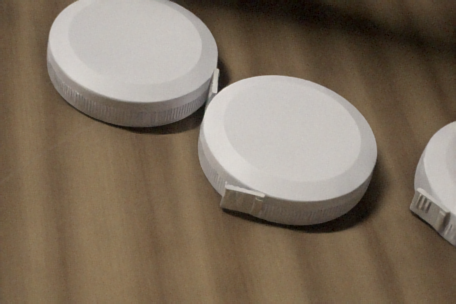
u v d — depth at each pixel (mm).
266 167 288
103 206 285
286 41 349
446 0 381
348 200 293
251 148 292
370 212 301
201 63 315
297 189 286
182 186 296
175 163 301
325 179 289
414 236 298
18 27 331
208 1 357
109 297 265
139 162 299
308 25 357
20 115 304
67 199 285
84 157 297
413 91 342
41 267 268
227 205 289
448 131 313
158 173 297
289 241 288
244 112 302
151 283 270
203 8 354
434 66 353
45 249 272
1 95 308
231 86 312
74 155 297
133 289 268
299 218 289
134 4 328
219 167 290
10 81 313
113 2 327
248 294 273
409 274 287
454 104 341
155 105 303
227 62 337
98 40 313
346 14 365
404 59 353
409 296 282
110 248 276
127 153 301
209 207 292
